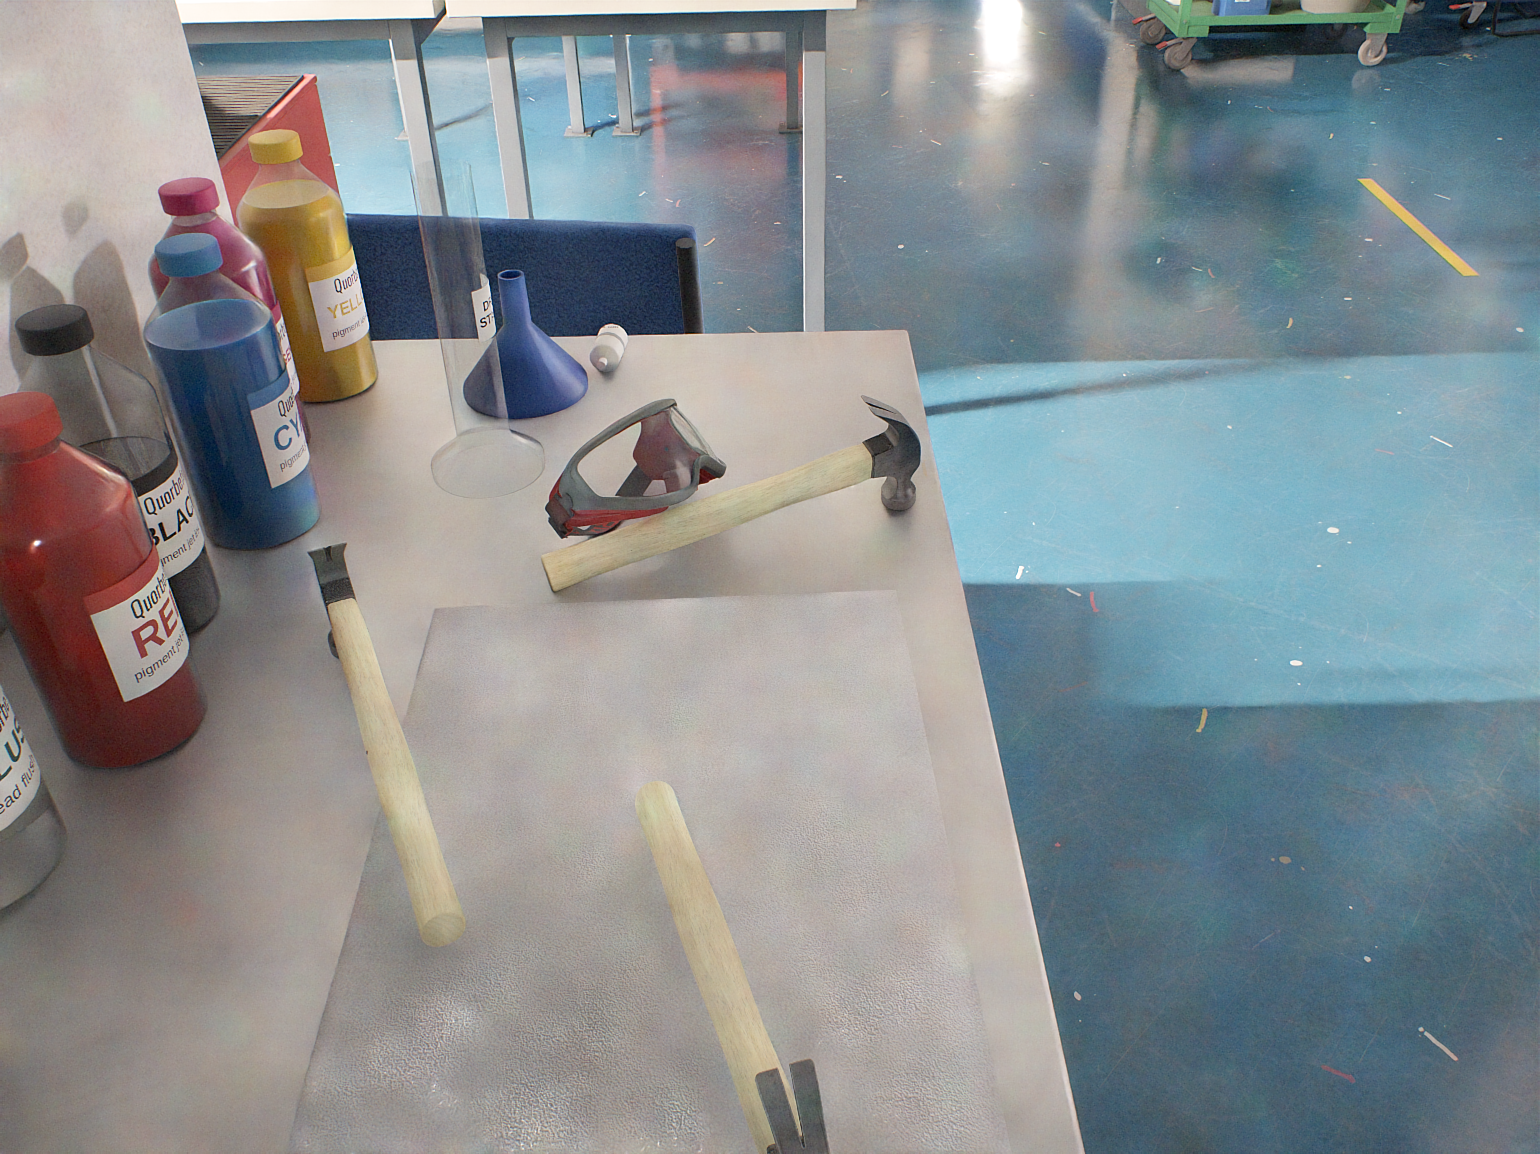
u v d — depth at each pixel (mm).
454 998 651
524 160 2422
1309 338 3052
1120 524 2435
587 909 696
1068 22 5521
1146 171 4002
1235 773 1903
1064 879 1748
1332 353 2987
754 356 1227
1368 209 3712
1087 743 1959
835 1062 620
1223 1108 1474
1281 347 3016
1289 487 2528
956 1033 631
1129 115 4461
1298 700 2029
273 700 840
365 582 943
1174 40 4846
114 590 731
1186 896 1721
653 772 779
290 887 713
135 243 1137
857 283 3353
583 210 3813
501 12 2229
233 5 2218
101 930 692
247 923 694
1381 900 1710
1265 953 1645
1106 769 1914
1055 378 2911
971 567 2331
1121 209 3746
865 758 786
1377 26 4775
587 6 2225
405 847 688
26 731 820
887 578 936
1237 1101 1481
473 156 4228
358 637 795
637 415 925
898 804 754
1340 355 2978
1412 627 2171
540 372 1138
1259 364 2949
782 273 3414
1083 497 2512
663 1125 595
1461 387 2845
